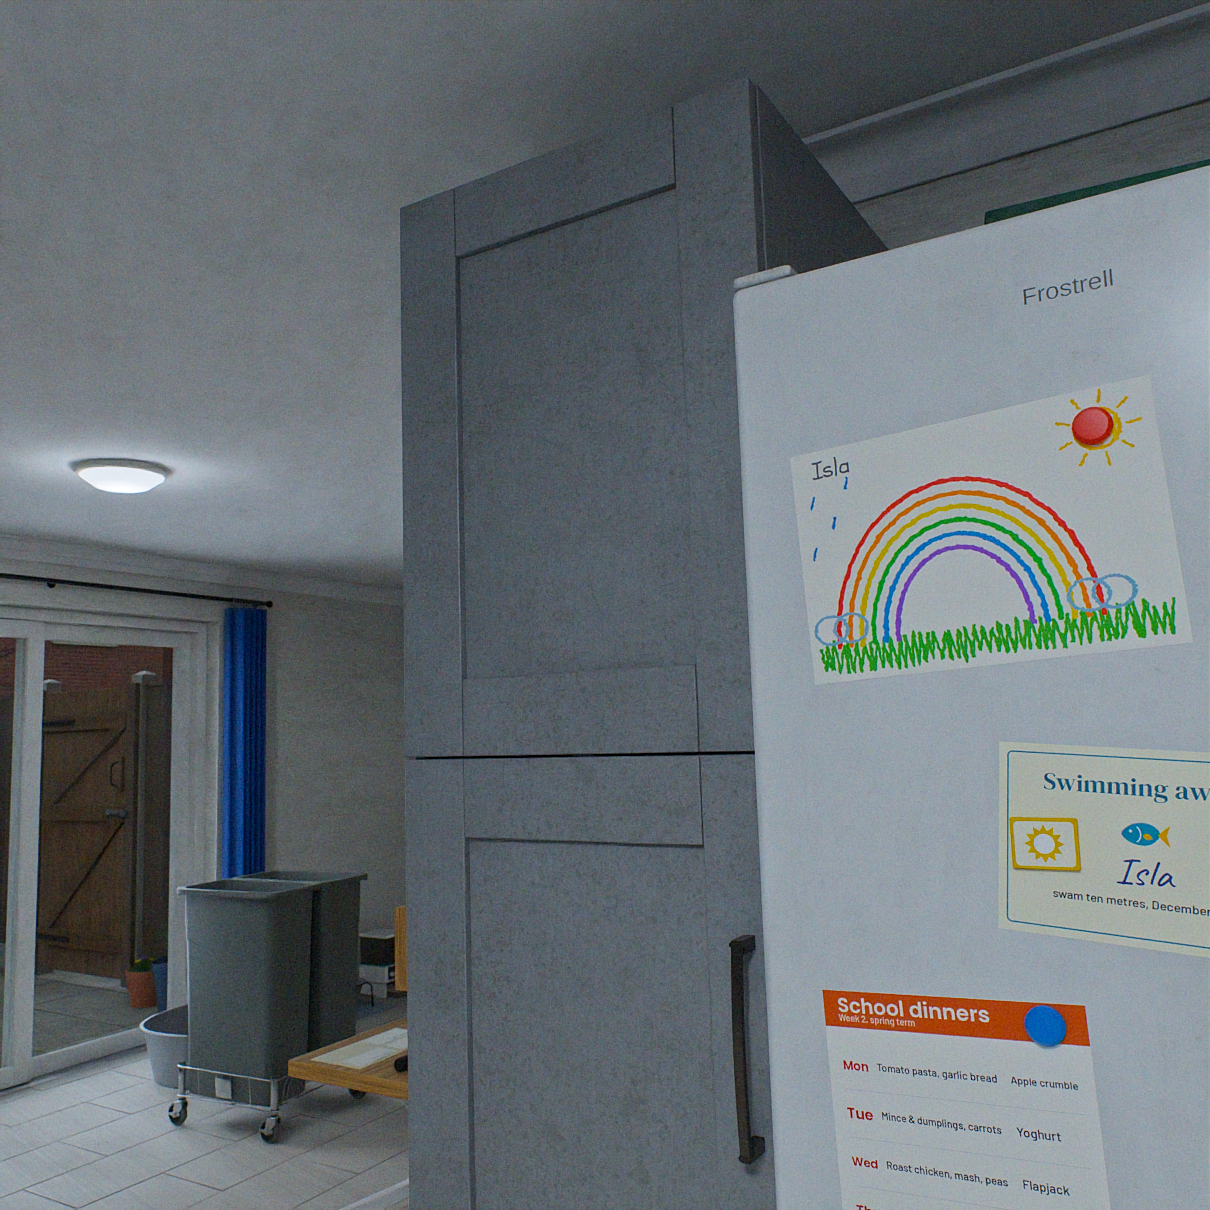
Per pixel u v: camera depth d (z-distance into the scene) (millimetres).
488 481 1280
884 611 911
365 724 6260
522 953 1196
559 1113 1153
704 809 1081
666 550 1142
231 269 2025
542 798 1187
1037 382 861
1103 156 1480
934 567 892
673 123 1174
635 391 1180
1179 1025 772
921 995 869
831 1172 896
